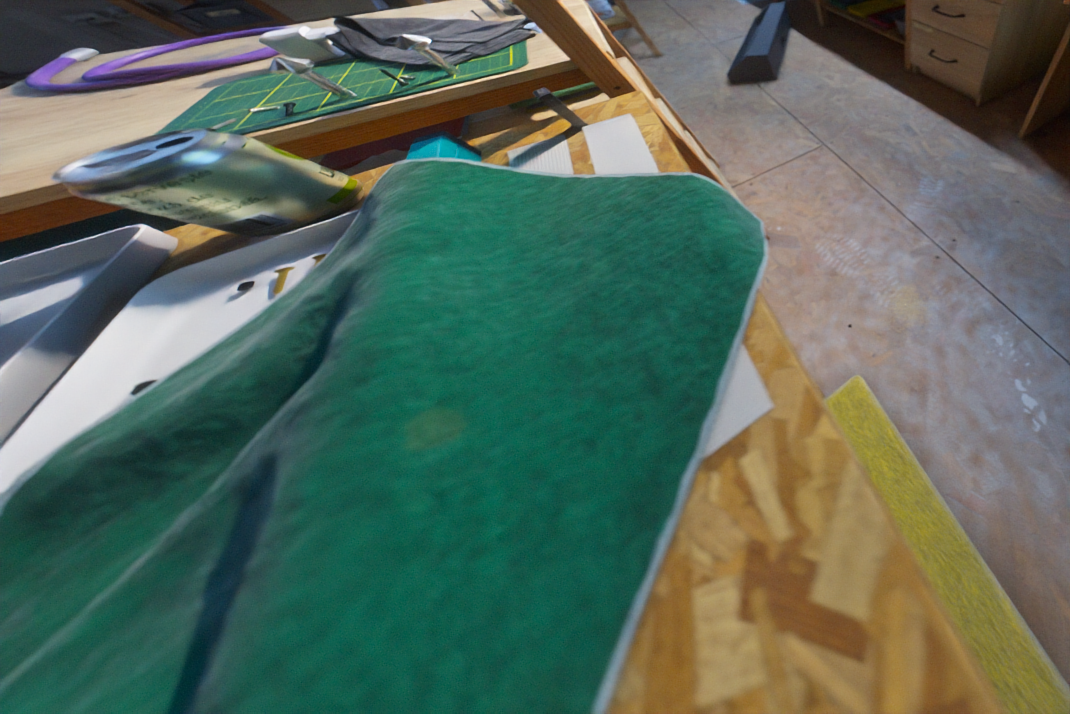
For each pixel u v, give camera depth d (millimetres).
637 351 214
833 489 169
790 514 163
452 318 210
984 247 981
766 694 128
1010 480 616
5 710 115
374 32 455
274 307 228
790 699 127
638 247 272
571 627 135
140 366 213
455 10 588
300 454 151
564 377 202
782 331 235
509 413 183
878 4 2116
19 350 202
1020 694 418
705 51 2010
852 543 155
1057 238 999
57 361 210
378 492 144
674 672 131
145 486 167
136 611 132
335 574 126
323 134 350
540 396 192
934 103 1551
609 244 275
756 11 2519
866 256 965
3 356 220
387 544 135
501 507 154
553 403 191
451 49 435
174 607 132
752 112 1520
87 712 112
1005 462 634
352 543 132
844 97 1602
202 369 198
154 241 271
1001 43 1276
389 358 181
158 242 273
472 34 469
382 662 117
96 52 467
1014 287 889
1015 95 1590
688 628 139
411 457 156
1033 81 1684
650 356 212
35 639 136
